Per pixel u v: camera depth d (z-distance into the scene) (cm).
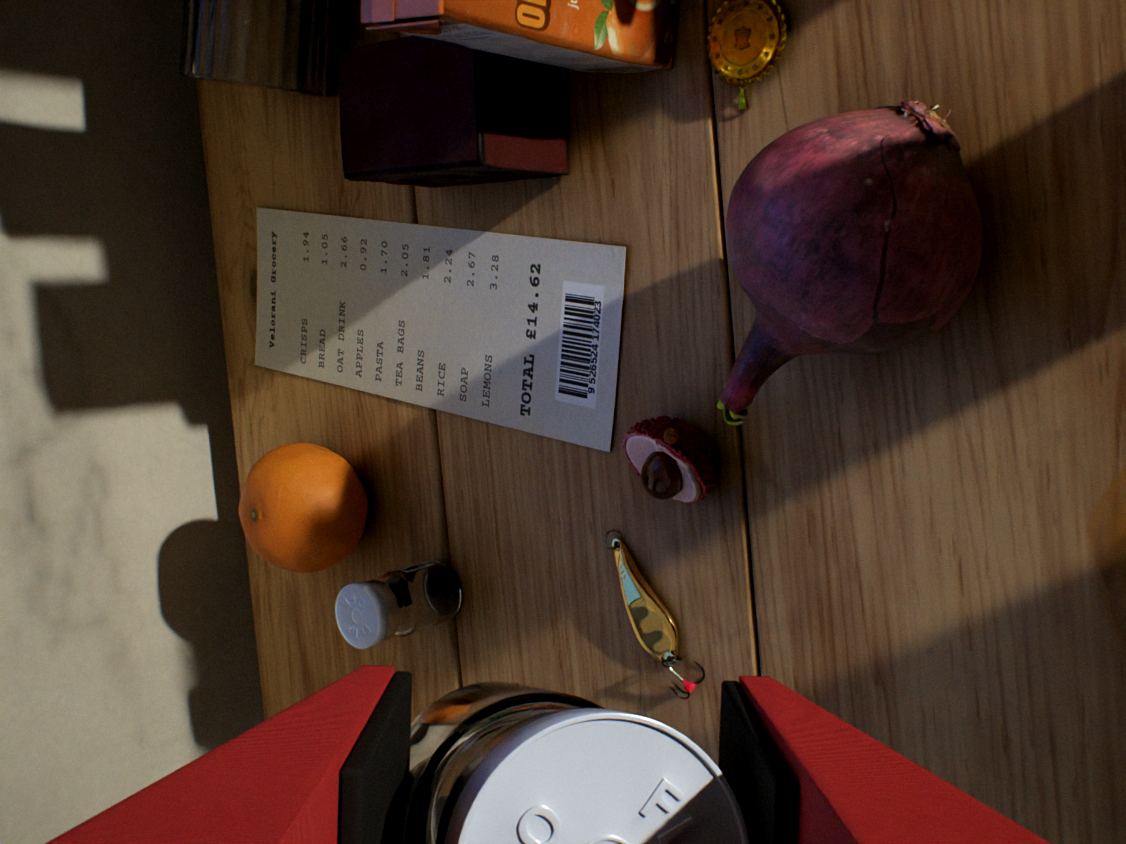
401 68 42.5
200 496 62.3
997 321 34.7
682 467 39.8
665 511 43.2
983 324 35.0
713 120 40.4
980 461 35.5
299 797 8.2
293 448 52.1
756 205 31.7
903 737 38.1
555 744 10.0
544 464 46.8
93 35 58.4
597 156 43.6
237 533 64.0
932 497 36.6
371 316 52.5
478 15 32.9
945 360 35.9
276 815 7.8
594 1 36.8
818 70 37.6
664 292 42.3
